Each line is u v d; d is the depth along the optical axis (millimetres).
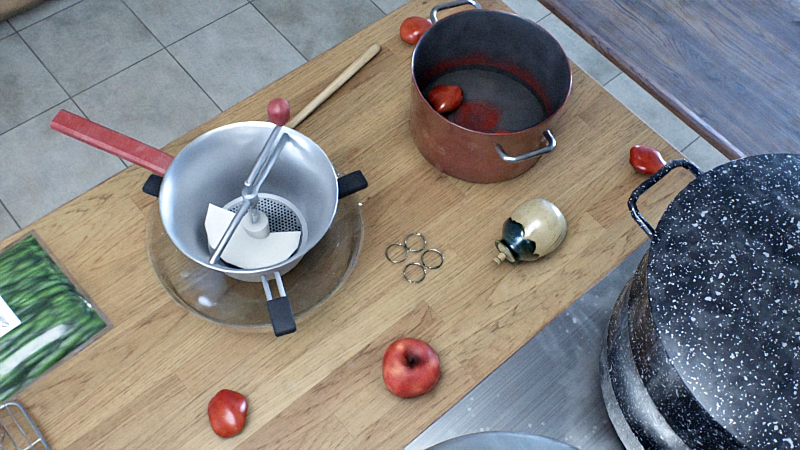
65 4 2526
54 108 2330
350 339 1069
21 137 2275
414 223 1162
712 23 2660
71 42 2454
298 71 1287
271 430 1003
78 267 1096
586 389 1051
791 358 787
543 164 1228
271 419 1010
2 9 2332
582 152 1243
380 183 1192
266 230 1016
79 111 2331
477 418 1023
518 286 1123
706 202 886
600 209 1194
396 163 1212
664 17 2661
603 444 1017
